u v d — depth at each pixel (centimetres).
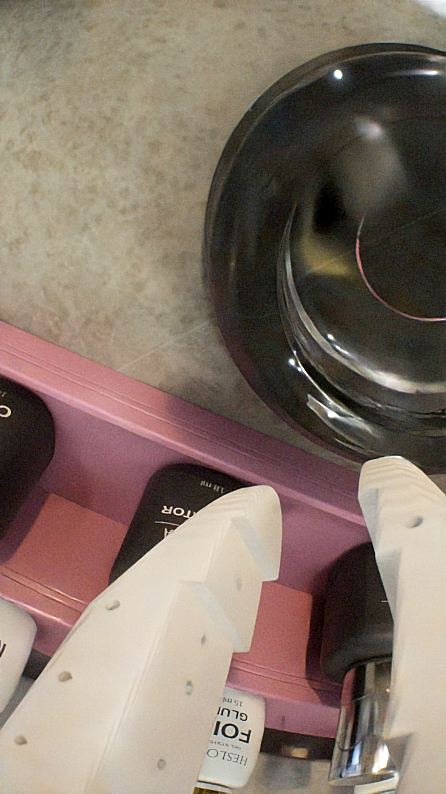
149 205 11.6
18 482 12.2
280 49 9.1
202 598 5.1
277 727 15.9
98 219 12.0
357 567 13.9
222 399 14.2
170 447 13.1
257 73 9.5
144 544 11.6
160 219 11.8
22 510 14.9
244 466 13.2
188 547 5.5
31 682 15.1
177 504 12.6
